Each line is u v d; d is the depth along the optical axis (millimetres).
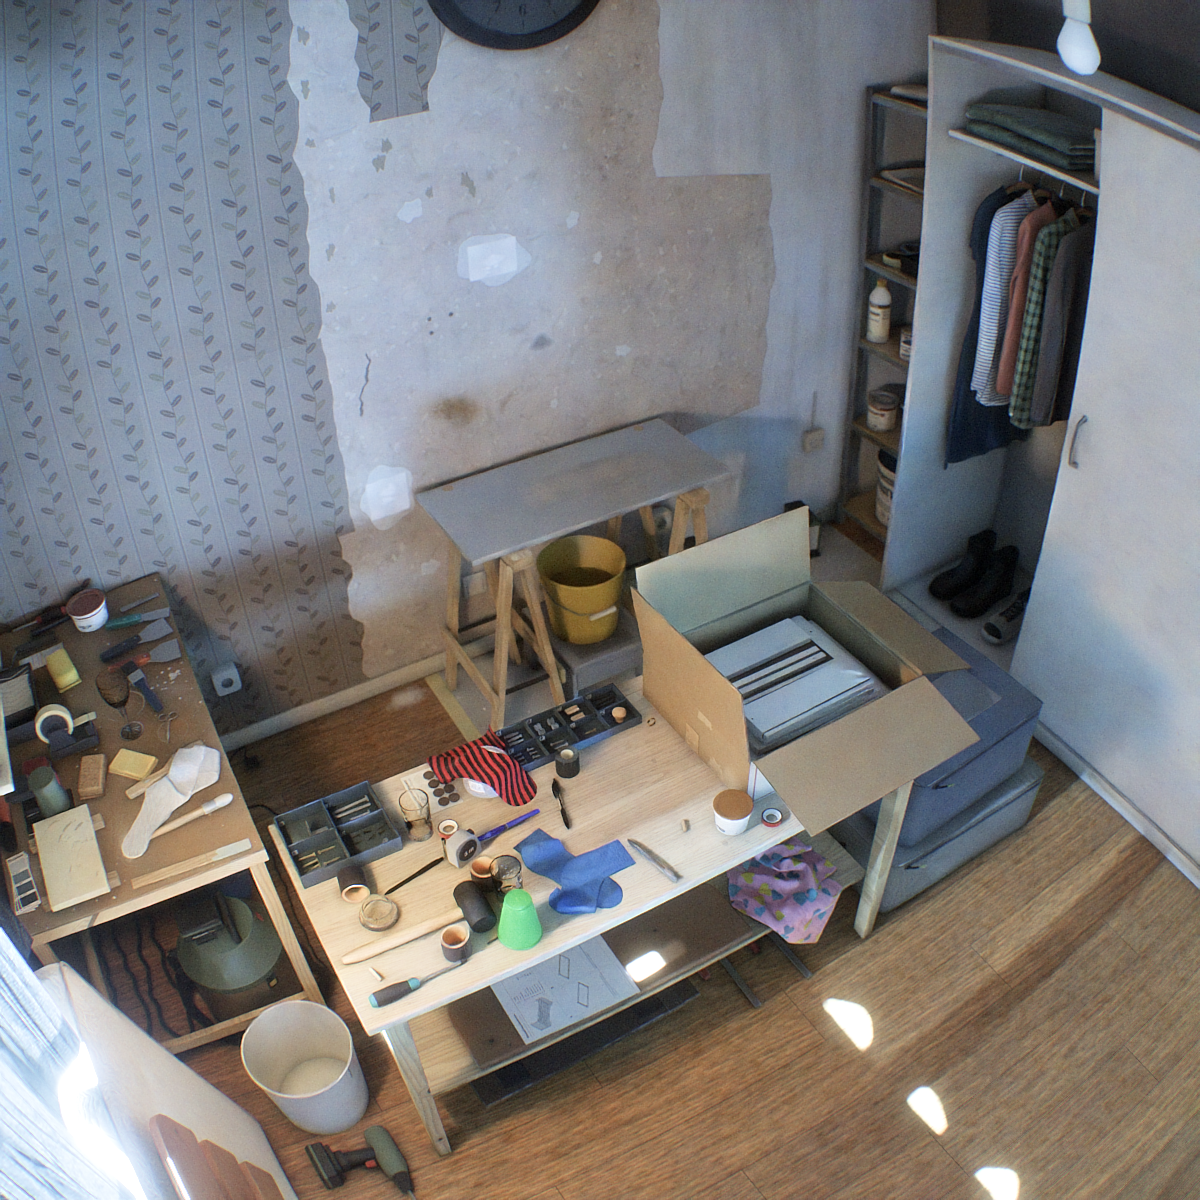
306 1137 2280
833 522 4264
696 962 2436
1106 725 2939
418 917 1966
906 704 2187
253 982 2379
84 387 2470
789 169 3228
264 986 2422
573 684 3335
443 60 2478
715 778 2227
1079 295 2729
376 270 2745
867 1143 2230
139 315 2452
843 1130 2269
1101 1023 2401
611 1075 2440
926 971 2622
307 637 3286
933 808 2628
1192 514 2402
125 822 2133
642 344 3337
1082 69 987
